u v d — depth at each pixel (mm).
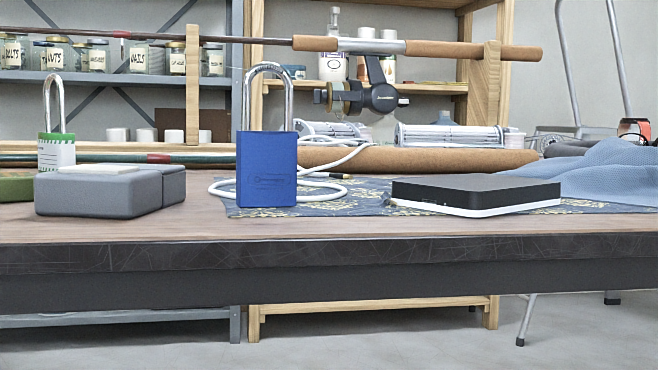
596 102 2913
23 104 2400
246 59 2484
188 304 400
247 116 435
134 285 391
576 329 2473
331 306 2293
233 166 736
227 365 2041
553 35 2833
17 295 377
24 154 645
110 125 2474
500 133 926
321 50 987
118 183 380
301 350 2185
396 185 465
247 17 2468
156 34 935
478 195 417
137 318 2153
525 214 444
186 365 2033
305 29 2596
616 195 551
